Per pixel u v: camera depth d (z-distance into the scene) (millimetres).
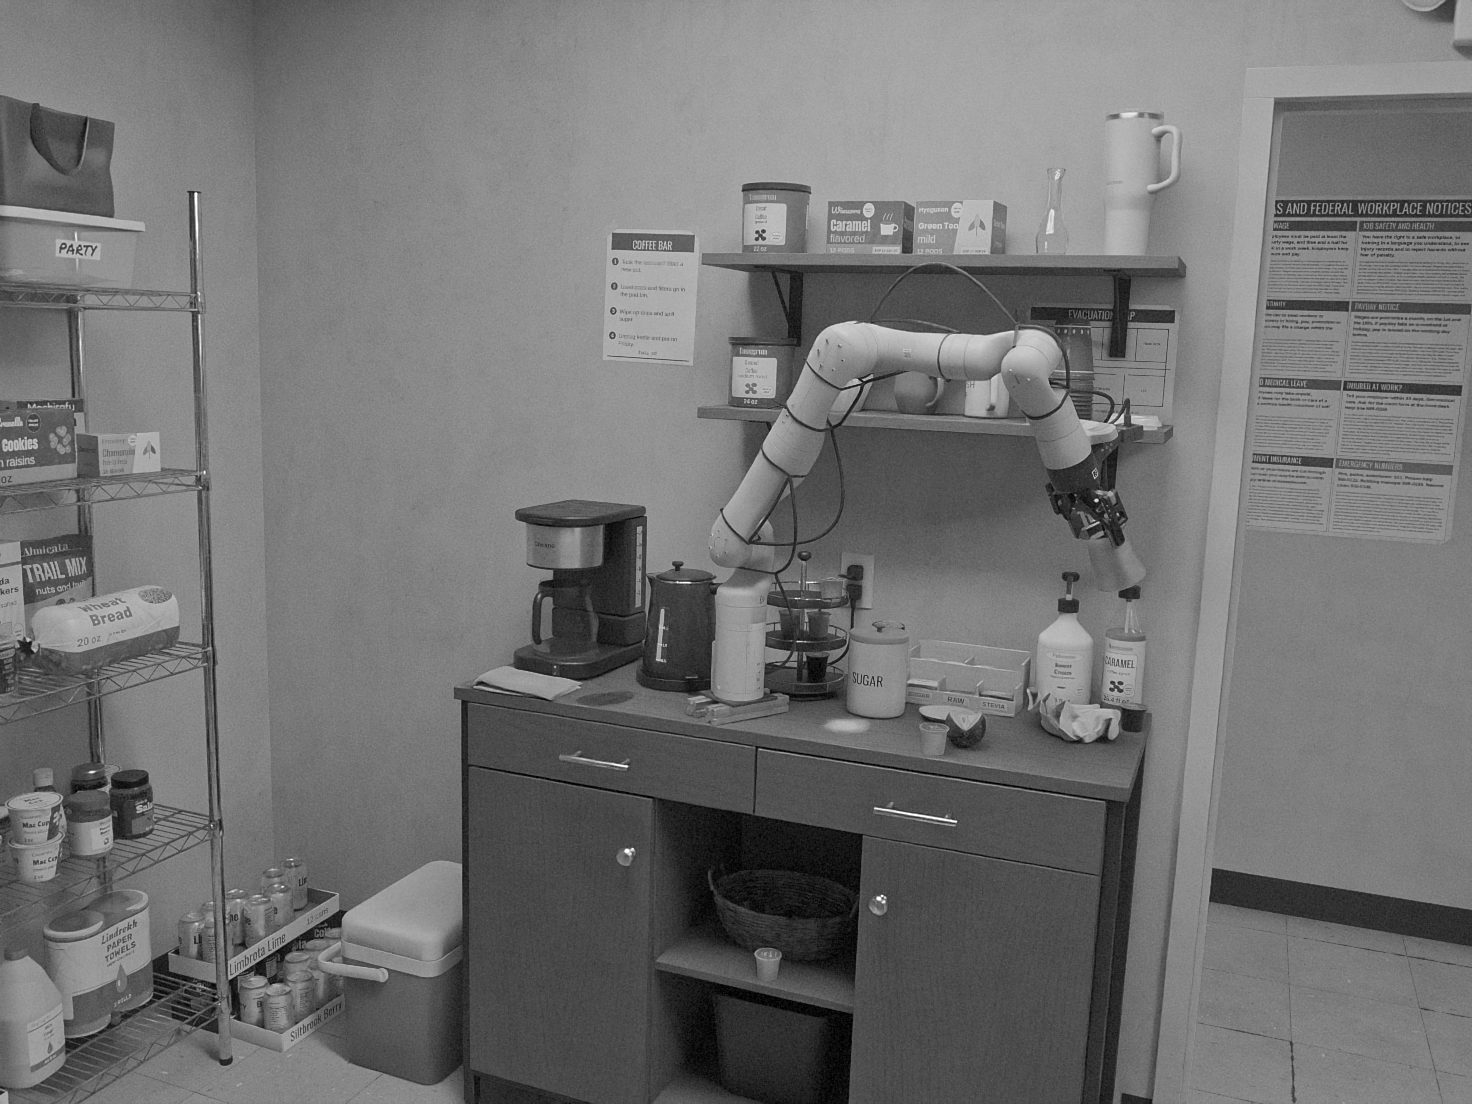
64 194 2291
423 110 2878
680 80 2639
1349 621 3511
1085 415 2318
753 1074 2479
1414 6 2107
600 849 2403
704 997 2681
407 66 2878
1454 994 3222
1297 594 3552
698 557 2771
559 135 2759
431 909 2777
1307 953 3432
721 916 2495
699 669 2508
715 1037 2717
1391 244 3346
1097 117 2345
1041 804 2073
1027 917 2108
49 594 2519
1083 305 2399
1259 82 2225
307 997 2882
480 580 2991
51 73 2533
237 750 3196
